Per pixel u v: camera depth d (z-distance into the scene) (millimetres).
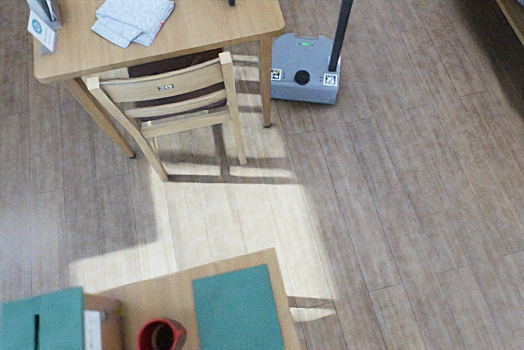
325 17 2182
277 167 1843
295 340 830
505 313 1595
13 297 1628
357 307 1607
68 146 1890
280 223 1742
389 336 1565
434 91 1997
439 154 1864
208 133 1913
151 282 876
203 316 845
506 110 1952
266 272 879
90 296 716
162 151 1877
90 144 1893
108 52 1214
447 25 2156
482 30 2142
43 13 1198
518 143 1884
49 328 651
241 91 2003
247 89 2007
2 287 1644
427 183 1809
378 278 1650
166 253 1694
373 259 1680
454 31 2140
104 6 1230
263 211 1763
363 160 1854
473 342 1555
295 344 827
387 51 2092
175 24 1255
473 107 1960
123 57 1207
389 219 1746
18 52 2102
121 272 1665
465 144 1883
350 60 2072
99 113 1476
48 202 1784
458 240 1709
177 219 1751
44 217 1757
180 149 1881
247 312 848
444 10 2196
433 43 2111
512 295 1622
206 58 1535
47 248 1705
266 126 1908
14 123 1939
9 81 2033
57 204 1780
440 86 2008
